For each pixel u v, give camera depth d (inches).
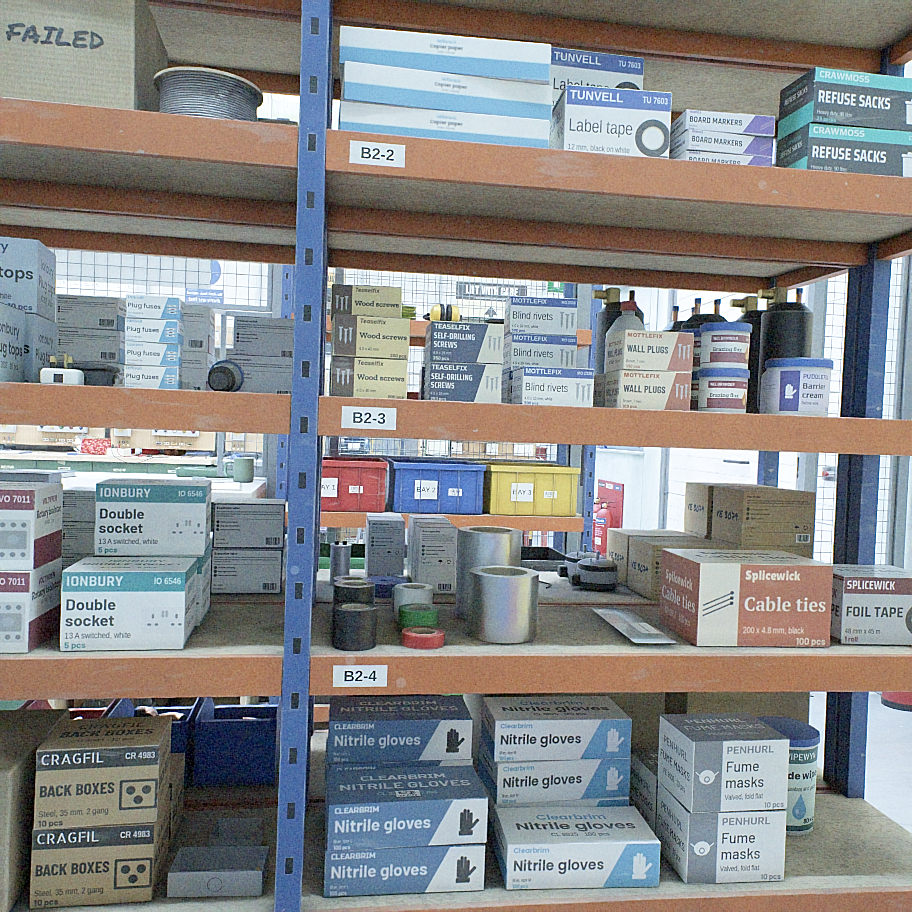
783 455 192.75
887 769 118.93
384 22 57.64
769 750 51.03
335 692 45.62
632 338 49.14
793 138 51.22
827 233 60.52
